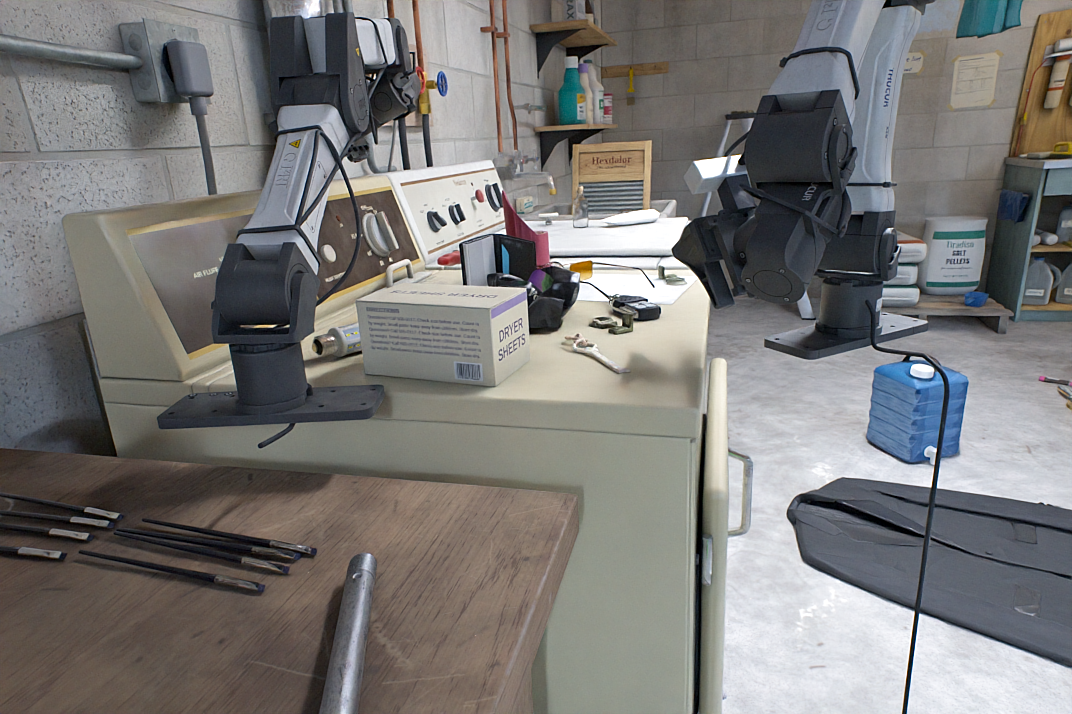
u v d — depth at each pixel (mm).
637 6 4492
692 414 639
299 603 484
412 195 1478
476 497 610
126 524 600
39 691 421
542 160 3203
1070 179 3726
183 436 807
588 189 3014
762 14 4326
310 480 659
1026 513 2068
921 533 1996
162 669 430
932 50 4162
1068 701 1469
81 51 888
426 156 1877
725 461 835
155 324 771
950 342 3720
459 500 606
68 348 914
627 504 685
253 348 638
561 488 699
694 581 743
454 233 1629
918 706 1451
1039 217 4281
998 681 1511
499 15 2559
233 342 646
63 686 423
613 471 678
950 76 4178
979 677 1521
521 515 577
